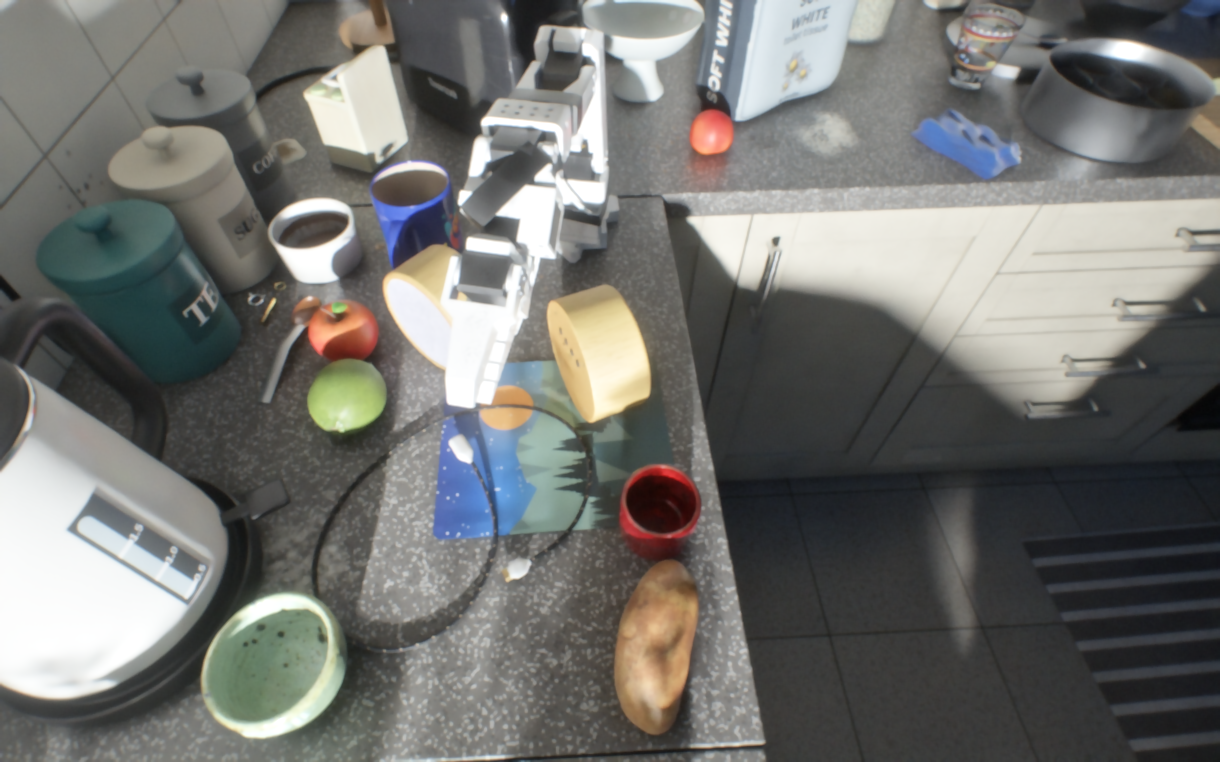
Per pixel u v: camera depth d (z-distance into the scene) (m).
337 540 0.504
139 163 0.592
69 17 0.633
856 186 0.793
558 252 0.718
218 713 0.376
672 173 0.813
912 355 1.101
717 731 0.419
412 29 0.810
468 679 0.439
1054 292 1.001
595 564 0.490
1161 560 1.419
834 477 1.562
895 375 1.144
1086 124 0.806
